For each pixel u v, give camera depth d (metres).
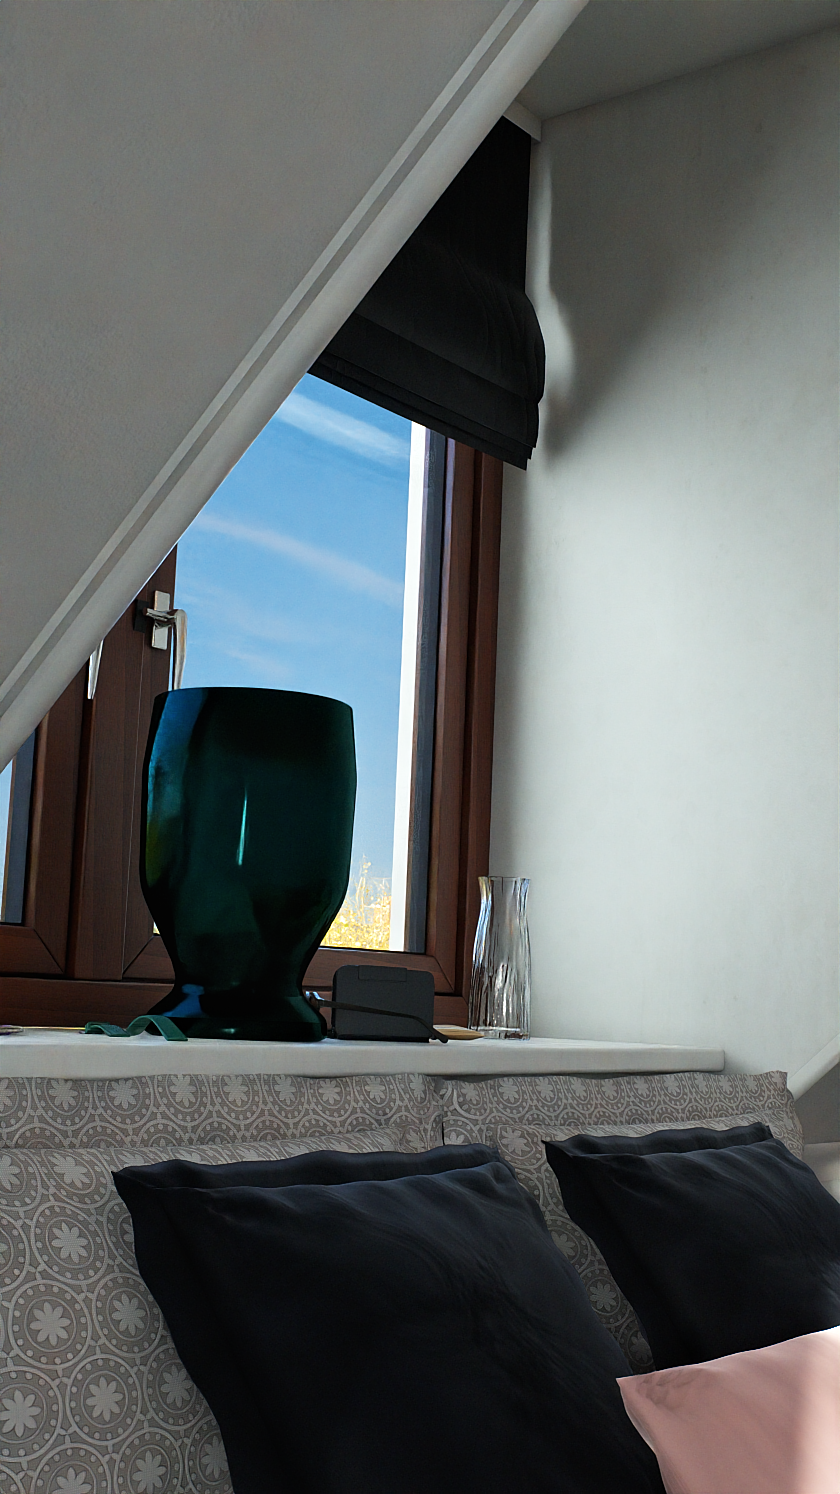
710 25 2.403
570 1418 1.209
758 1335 1.518
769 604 2.332
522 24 0.781
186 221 0.770
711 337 2.444
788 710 2.294
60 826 1.937
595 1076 2.096
